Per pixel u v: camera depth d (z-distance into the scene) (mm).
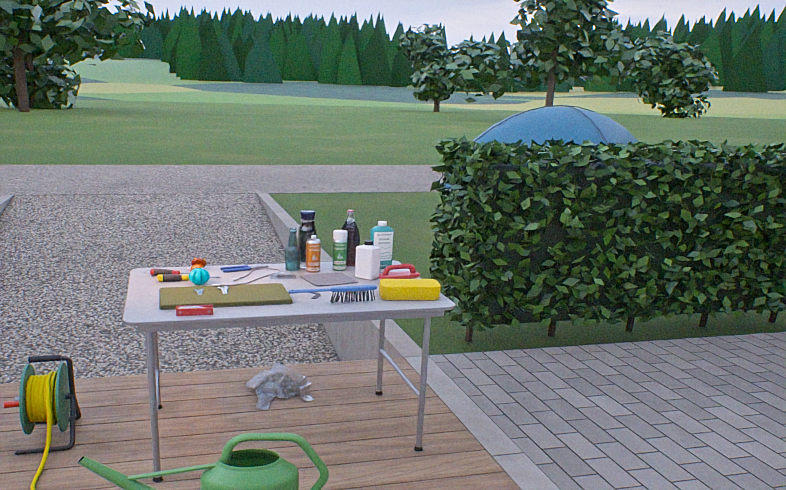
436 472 2460
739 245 3738
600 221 3543
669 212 3623
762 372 3448
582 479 2440
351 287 2358
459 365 3435
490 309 3548
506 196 3302
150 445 2592
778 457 2627
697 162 3436
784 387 3274
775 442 2742
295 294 2458
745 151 3553
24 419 2465
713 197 3614
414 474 2443
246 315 2217
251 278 2649
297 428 2752
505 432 2765
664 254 3694
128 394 3014
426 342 2471
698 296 3758
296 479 2051
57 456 2498
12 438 2615
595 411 2971
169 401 2962
